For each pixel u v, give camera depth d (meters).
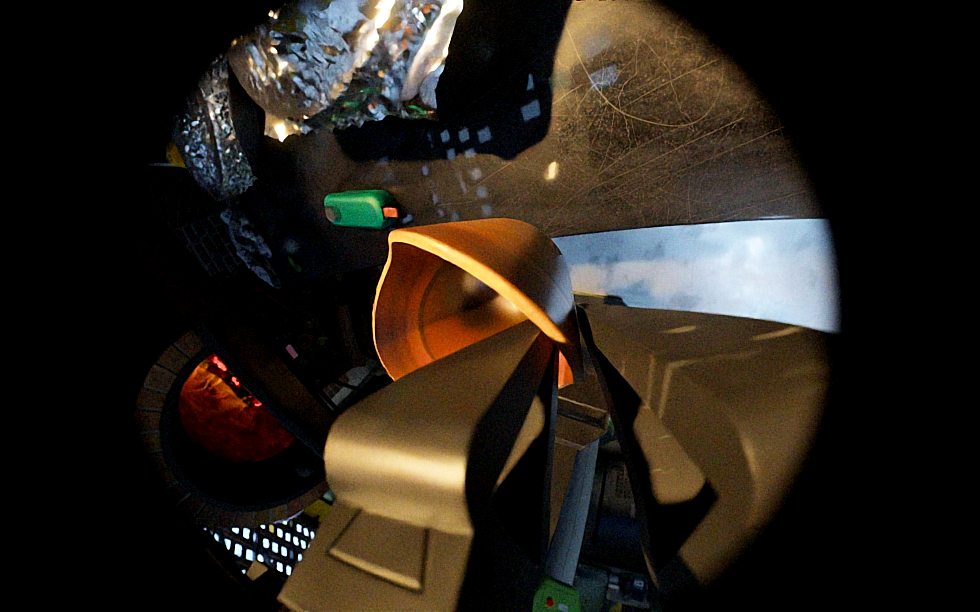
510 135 0.183
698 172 0.140
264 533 3.627
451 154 0.213
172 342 0.664
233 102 0.214
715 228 0.234
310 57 0.106
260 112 0.270
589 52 0.127
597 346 0.062
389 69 0.120
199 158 0.236
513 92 0.162
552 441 0.058
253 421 1.906
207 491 0.665
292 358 1.168
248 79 0.140
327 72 0.115
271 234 0.445
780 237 0.200
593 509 1.413
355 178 0.274
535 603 0.806
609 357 0.051
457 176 0.224
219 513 0.673
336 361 2.051
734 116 0.110
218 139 0.212
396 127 0.216
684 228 0.251
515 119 0.174
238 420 1.830
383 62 0.114
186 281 0.797
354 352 1.753
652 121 0.136
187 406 1.438
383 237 0.312
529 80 0.153
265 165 0.331
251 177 0.287
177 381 0.622
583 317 0.074
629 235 0.287
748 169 0.123
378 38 0.098
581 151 0.169
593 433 0.281
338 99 0.129
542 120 0.167
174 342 0.647
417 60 0.115
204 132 0.210
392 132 0.221
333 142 0.255
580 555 1.103
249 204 0.422
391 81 0.128
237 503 0.736
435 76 0.113
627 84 0.130
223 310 0.862
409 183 0.249
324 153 0.270
